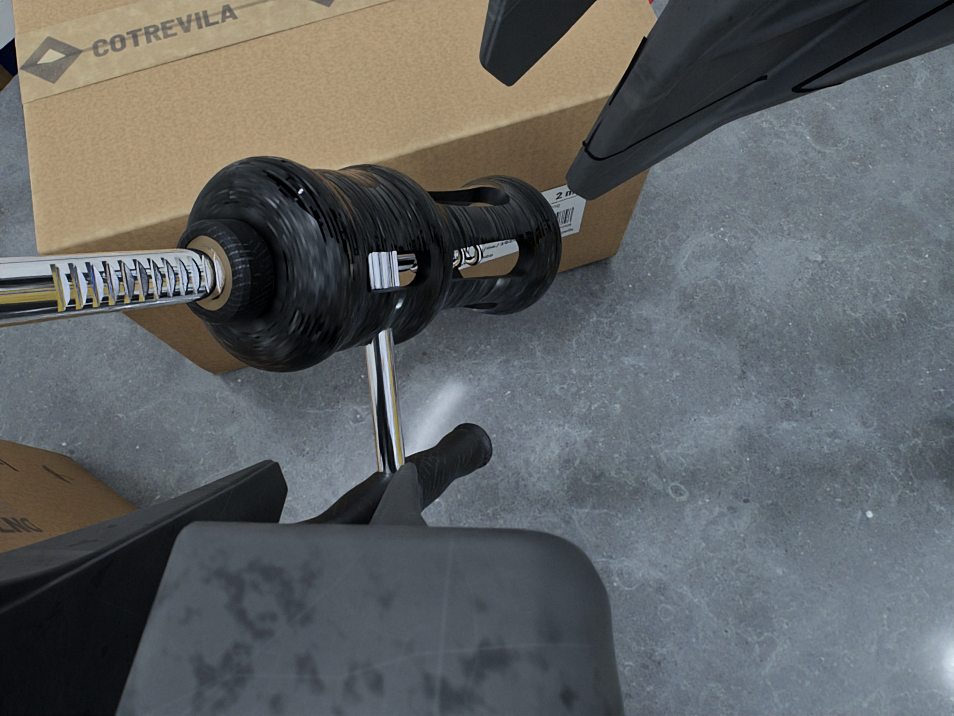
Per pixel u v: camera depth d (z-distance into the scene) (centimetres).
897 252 51.3
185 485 46.1
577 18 12.3
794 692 40.9
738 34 8.8
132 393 48.6
